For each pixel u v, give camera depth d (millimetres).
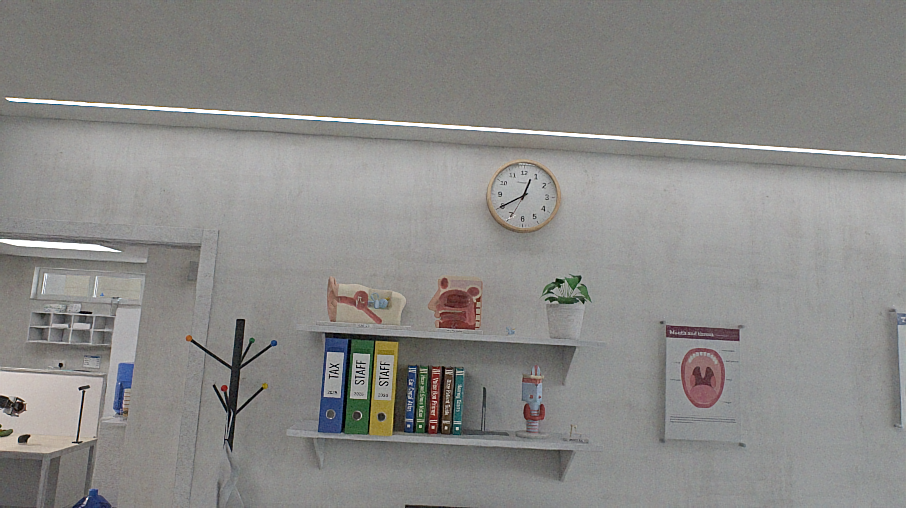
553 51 1715
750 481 2410
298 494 2344
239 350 2217
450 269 2490
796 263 2544
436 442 2139
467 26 1604
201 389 2378
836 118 2070
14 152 2496
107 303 8374
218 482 2094
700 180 2581
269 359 2413
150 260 4653
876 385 2482
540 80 1909
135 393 4509
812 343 2498
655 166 2583
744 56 1679
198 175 2509
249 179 2514
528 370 2442
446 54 1769
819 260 2549
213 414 2376
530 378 2297
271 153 2533
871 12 1428
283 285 2457
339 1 1517
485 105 2136
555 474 2388
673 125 2224
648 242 2535
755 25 1517
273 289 2453
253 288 2451
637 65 1770
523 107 2135
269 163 2527
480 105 2139
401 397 2410
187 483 2321
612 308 2490
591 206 2548
